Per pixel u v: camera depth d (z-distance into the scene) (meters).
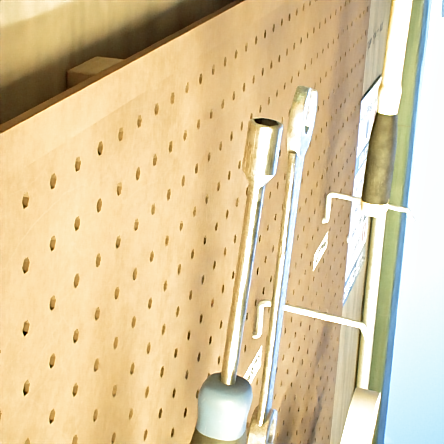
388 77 1.062
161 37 0.627
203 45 0.636
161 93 0.574
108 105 0.503
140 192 0.562
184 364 0.689
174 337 0.659
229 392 0.539
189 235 0.661
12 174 0.416
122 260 0.550
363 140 1.484
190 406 0.717
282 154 0.892
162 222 0.605
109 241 0.528
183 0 0.657
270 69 0.810
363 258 1.652
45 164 0.444
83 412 0.525
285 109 0.880
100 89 0.491
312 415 1.246
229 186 0.739
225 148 0.715
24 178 0.426
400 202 1.762
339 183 1.209
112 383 0.560
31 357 0.456
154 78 0.560
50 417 0.490
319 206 1.101
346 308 1.572
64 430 0.504
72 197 0.476
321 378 1.276
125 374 0.578
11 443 0.448
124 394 0.581
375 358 1.850
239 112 0.738
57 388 0.489
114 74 0.505
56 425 0.493
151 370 0.623
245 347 0.857
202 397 0.541
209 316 0.733
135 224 0.566
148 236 0.585
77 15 0.508
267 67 0.800
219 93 0.683
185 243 0.655
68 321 0.491
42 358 0.468
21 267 0.435
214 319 0.748
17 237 0.428
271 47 0.803
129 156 0.539
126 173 0.538
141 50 0.598
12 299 0.431
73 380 0.506
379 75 1.580
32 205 0.437
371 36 1.448
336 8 1.043
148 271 0.593
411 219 1.106
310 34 0.938
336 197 1.121
